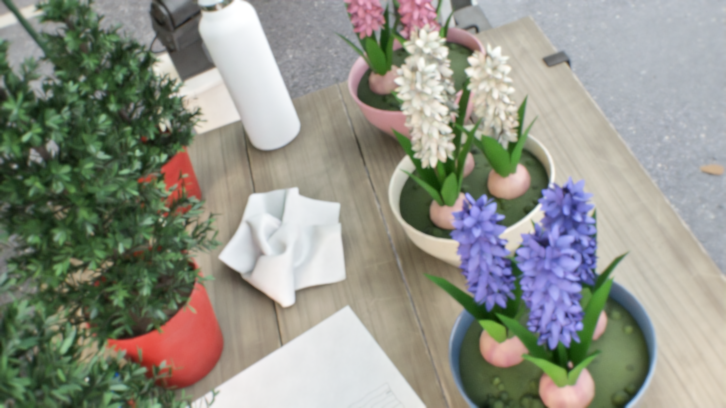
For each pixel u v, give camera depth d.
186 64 1.603
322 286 0.940
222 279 0.990
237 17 1.012
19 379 0.413
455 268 0.907
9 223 0.694
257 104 1.084
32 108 0.666
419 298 0.891
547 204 0.622
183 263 0.777
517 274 0.694
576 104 1.040
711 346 0.762
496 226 0.620
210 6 0.996
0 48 0.648
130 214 0.822
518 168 0.856
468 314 0.763
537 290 0.585
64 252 0.717
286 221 0.994
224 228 1.053
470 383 0.722
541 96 1.068
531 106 1.060
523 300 0.766
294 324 0.912
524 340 0.654
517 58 1.137
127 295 0.726
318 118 1.162
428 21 0.939
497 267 0.640
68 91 0.704
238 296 0.964
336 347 0.874
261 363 0.885
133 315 0.845
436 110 0.762
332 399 0.830
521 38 1.166
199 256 1.029
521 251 0.566
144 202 0.818
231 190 1.102
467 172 0.894
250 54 1.037
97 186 0.699
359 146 1.098
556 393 0.670
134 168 0.740
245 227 0.968
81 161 0.688
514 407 0.693
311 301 0.929
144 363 0.843
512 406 0.694
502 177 0.851
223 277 0.992
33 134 0.653
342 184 1.052
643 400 0.685
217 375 0.891
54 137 0.665
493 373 0.720
